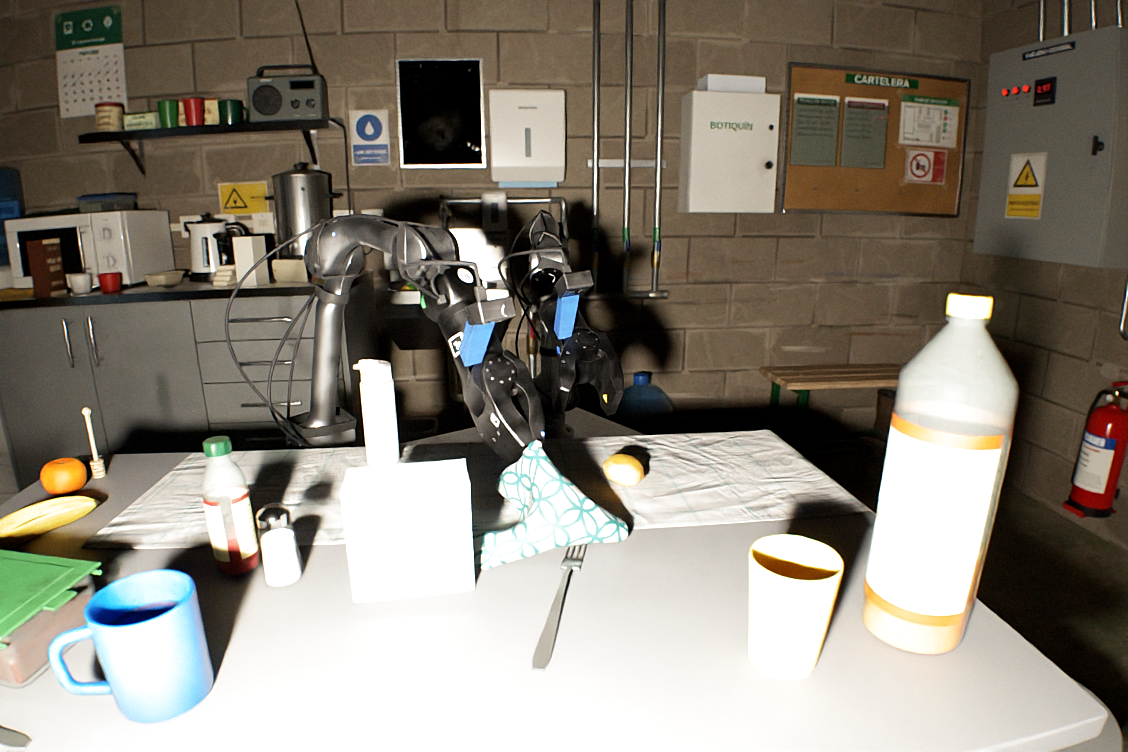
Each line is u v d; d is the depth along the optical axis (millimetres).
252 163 2379
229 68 2273
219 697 472
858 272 2752
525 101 2300
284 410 2091
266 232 2426
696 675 504
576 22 2357
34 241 1845
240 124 2118
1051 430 2310
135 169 2331
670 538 724
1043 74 1987
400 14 2289
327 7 2252
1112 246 1840
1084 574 1849
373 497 579
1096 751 693
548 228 1167
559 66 2397
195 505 803
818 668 506
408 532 596
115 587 464
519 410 783
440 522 600
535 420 750
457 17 2311
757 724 450
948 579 487
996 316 2592
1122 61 1674
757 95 2345
